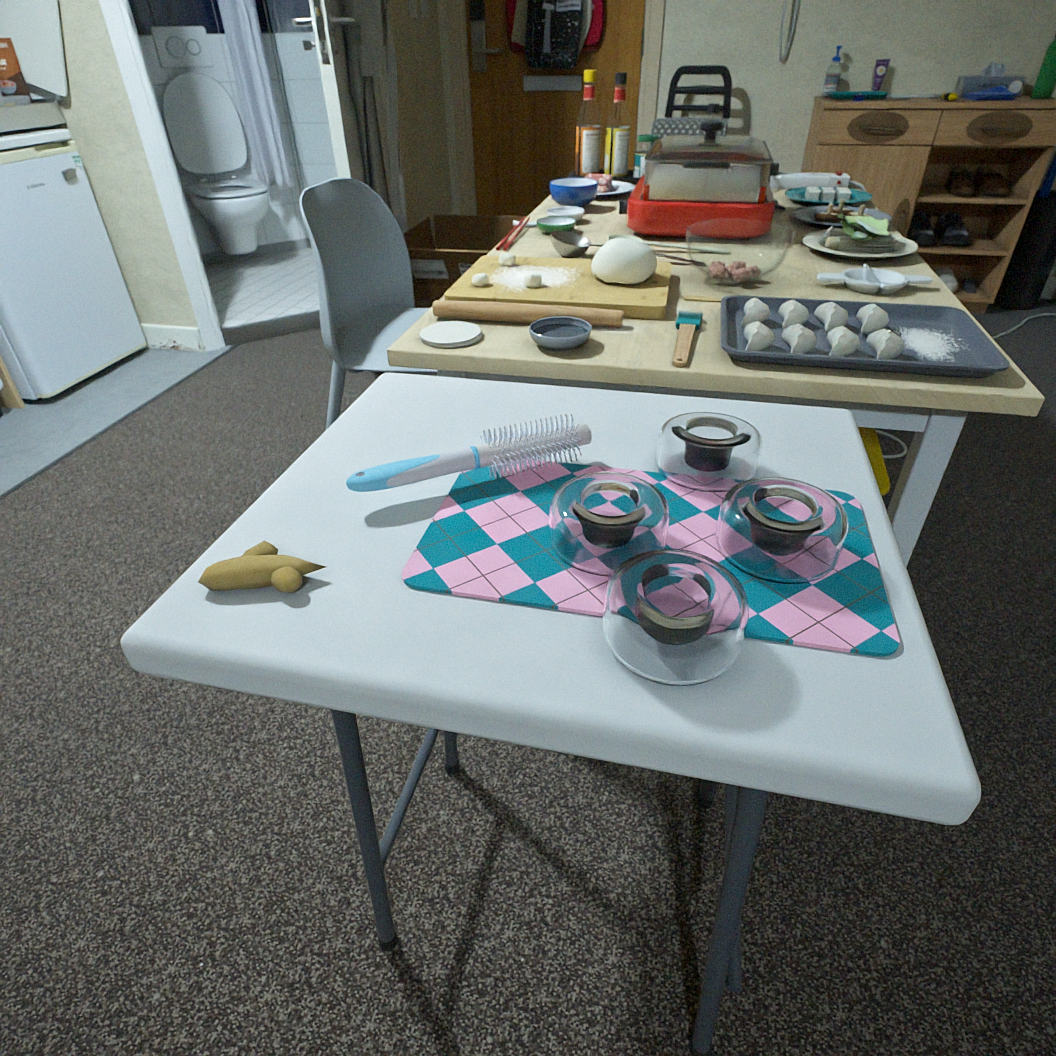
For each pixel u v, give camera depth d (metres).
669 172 1.312
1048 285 3.266
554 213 1.490
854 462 0.696
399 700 0.469
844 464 0.693
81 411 2.479
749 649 0.488
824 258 1.247
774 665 0.475
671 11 3.008
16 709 1.367
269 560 0.547
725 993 0.940
